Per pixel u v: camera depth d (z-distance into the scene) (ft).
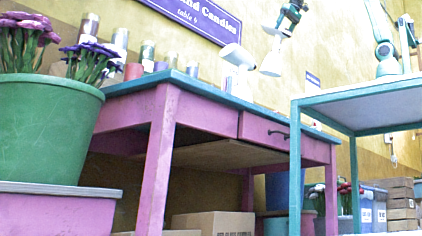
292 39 9.847
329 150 6.476
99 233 2.994
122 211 4.914
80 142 3.141
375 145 13.934
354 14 14.631
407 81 4.081
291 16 6.050
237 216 4.923
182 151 4.679
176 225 4.715
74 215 2.857
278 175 7.056
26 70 3.059
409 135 18.537
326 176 6.352
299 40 10.182
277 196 6.947
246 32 8.096
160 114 3.527
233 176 6.893
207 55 6.889
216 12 7.258
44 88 2.978
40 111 2.927
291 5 5.978
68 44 4.704
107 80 4.201
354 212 5.618
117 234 3.688
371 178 12.951
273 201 6.943
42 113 2.931
